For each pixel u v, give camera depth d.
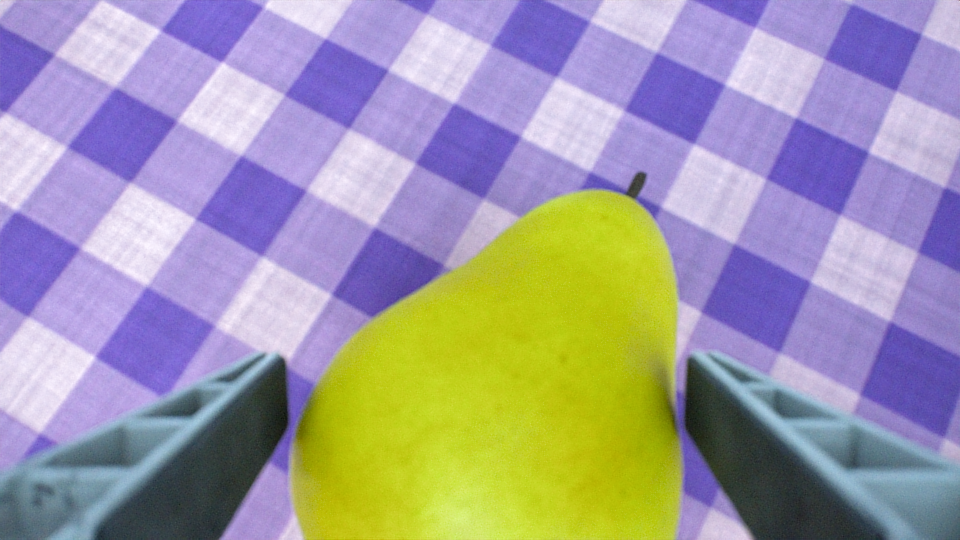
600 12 0.192
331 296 0.170
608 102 0.185
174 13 0.192
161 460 0.076
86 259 0.172
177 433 0.083
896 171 0.179
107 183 0.178
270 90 0.185
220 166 0.179
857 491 0.067
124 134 0.182
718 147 0.181
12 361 0.165
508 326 0.107
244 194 0.177
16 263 0.172
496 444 0.094
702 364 0.113
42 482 0.072
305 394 0.163
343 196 0.177
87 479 0.072
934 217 0.176
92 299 0.169
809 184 0.178
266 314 0.168
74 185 0.178
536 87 0.186
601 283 0.121
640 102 0.185
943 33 0.191
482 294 0.114
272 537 0.154
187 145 0.181
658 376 0.116
